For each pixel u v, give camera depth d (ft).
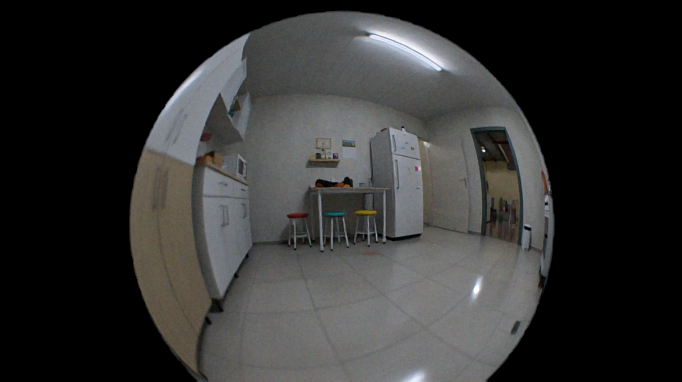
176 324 0.412
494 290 2.162
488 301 1.932
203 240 1.981
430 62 2.610
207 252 2.031
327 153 8.149
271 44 1.529
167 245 0.875
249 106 4.803
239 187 4.429
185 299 1.019
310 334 2.208
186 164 1.304
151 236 0.438
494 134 6.653
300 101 7.451
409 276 4.159
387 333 2.148
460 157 7.961
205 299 1.691
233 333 1.771
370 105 8.871
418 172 7.872
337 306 3.077
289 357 1.602
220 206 2.760
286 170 7.917
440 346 1.476
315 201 8.621
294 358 1.600
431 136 10.494
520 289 1.192
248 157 7.107
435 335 1.786
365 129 8.989
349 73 5.518
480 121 5.156
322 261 5.715
